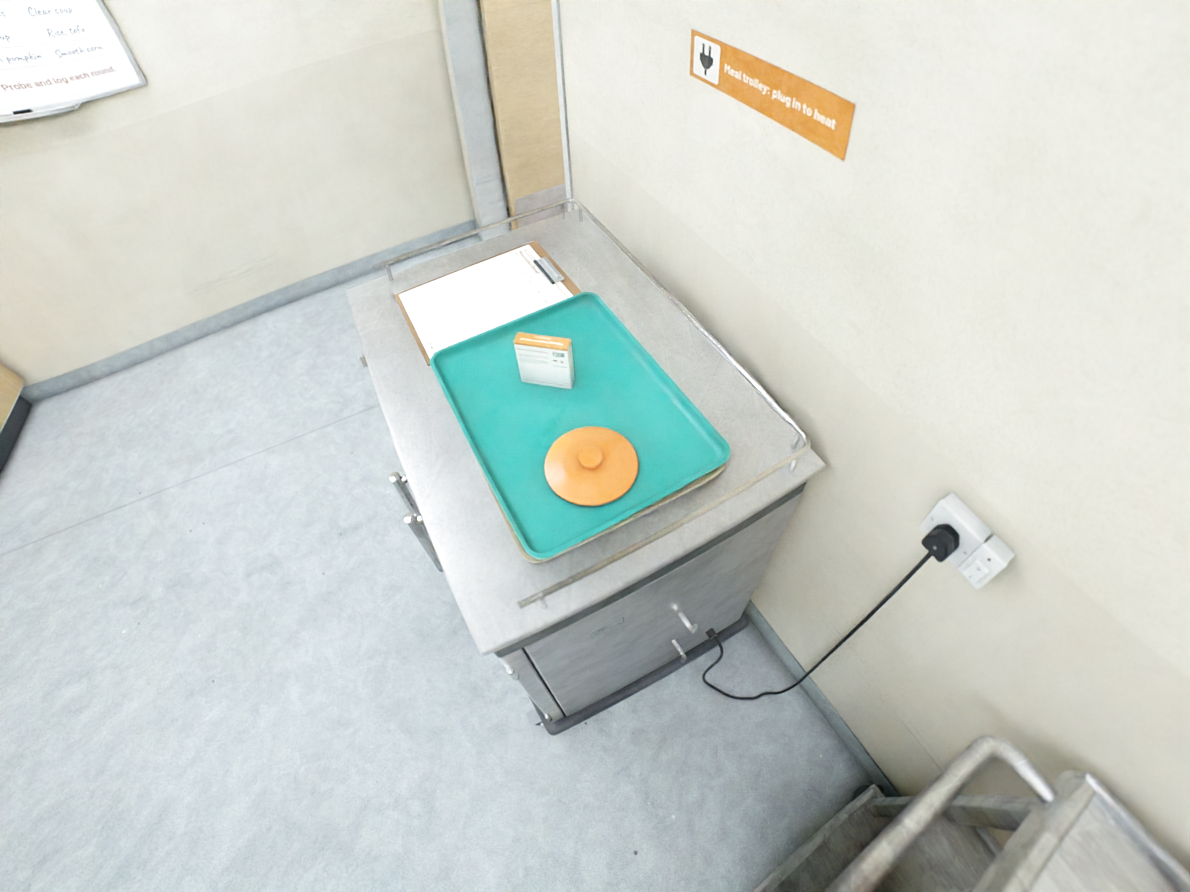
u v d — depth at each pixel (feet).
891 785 3.647
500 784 4.019
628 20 3.391
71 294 6.660
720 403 3.092
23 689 4.569
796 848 3.626
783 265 2.976
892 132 2.056
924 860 2.506
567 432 2.899
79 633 4.862
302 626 5.010
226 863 3.687
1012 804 2.161
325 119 7.368
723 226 3.343
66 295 6.631
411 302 3.758
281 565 5.498
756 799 3.871
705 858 3.609
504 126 8.162
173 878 3.675
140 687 4.505
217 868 3.677
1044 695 2.154
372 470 6.448
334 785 3.979
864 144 2.206
